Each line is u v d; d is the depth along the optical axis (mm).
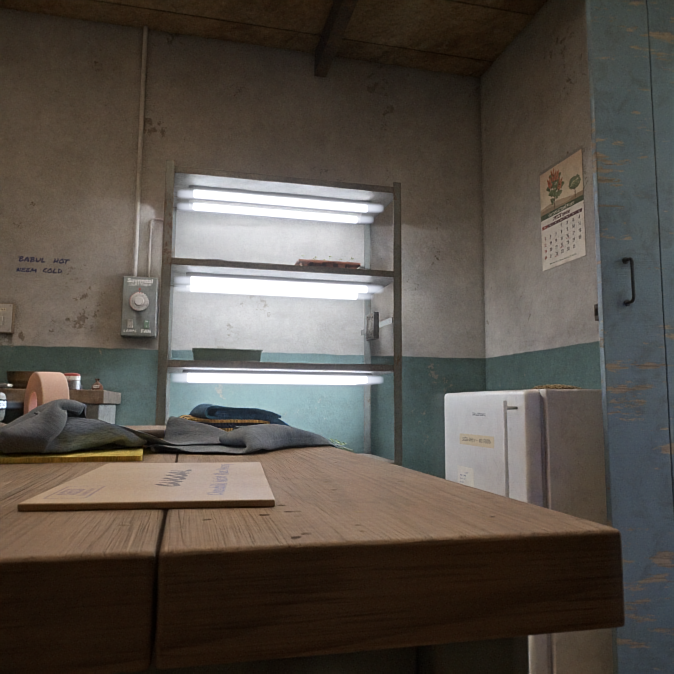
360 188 2580
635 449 1510
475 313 3184
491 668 198
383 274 2564
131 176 2838
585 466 1676
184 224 2873
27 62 2781
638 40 1636
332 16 2728
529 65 2845
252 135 2998
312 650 163
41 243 2713
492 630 176
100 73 2854
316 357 2956
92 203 2783
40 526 187
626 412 1518
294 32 2947
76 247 2747
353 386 2985
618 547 189
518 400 1689
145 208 2838
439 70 3270
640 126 1609
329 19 2789
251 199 2601
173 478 287
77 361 2697
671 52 1642
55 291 2706
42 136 2762
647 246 1573
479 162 3285
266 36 2980
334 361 2976
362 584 169
